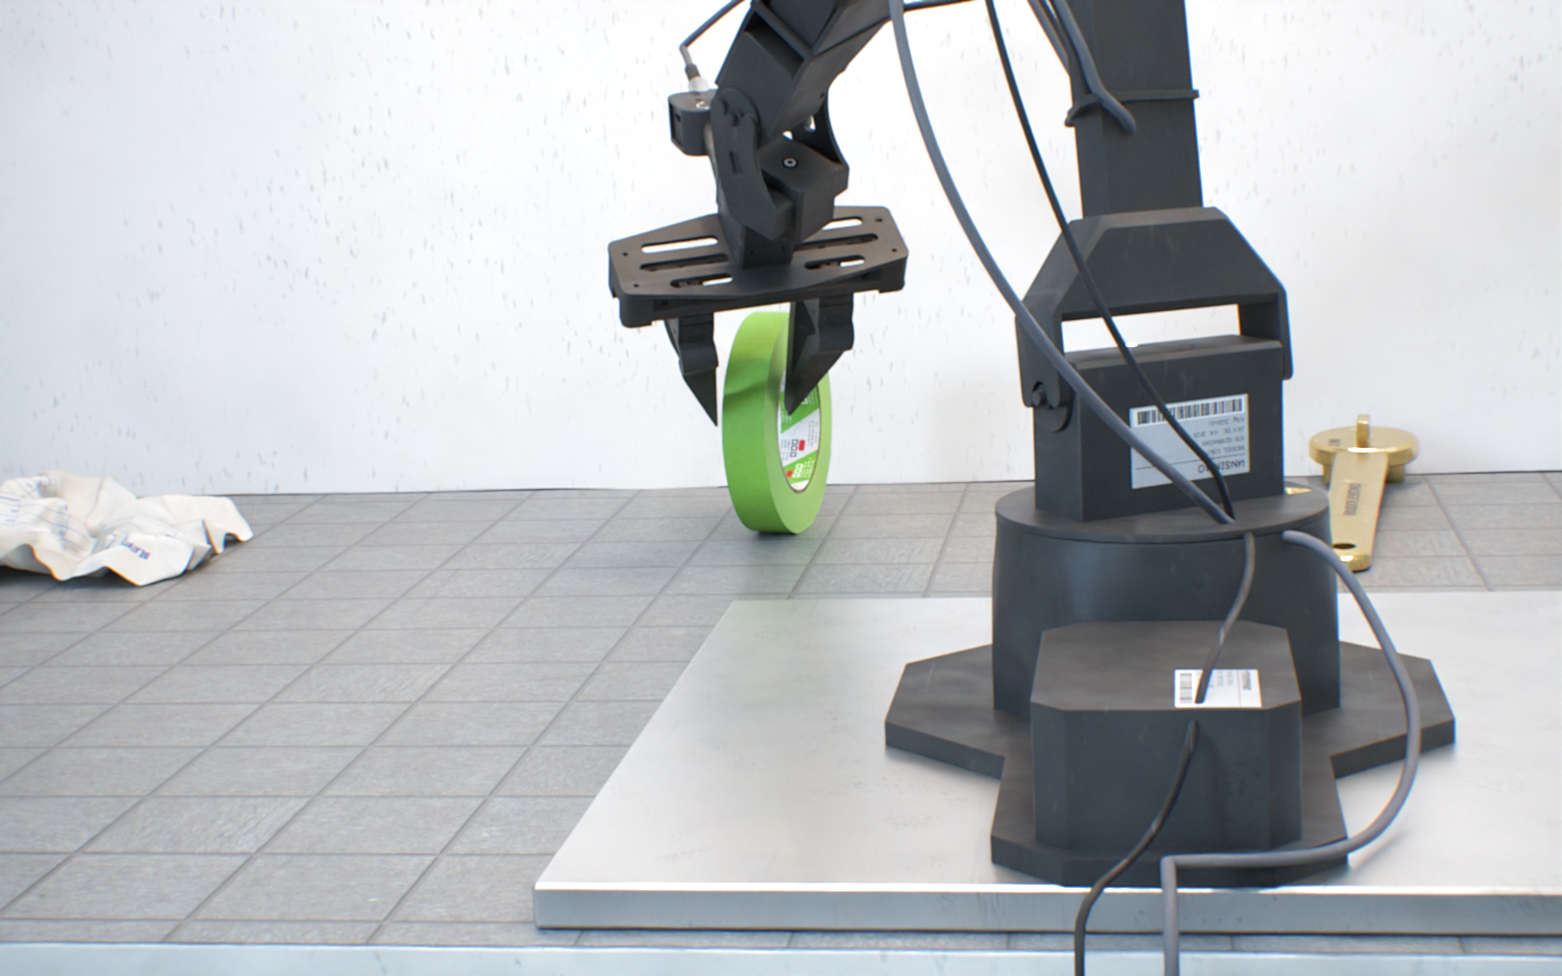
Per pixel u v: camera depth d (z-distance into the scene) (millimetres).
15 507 1433
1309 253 1497
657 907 799
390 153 1563
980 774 898
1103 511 924
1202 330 1517
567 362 1575
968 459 1548
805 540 1396
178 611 1289
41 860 899
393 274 1577
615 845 838
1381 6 1467
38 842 920
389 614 1261
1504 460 1507
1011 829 808
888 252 1307
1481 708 953
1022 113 886
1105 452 921
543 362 1579
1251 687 793
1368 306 1499
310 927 819
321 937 809
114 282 1605
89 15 1578
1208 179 1500
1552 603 1111
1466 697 969
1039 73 1504
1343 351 1505
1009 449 1546
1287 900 770
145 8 1572
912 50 1507
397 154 1563
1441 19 1465
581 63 1538
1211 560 894
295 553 1422
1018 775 865
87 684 1147
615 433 1573
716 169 1312
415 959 800
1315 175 1489
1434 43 1468
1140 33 929
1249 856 765
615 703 1075
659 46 1527
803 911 792
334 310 1586
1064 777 782
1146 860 775
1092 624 885
